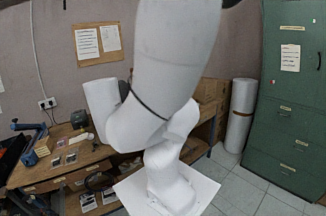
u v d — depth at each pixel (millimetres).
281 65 668
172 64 126
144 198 393
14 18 517
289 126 701
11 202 511
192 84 158
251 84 1075
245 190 930
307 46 443
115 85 634
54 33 809
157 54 122
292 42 534
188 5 84
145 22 108
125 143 226
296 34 484
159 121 198
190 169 506
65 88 1011
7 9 432
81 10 878
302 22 408
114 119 233
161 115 190
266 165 928
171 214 317
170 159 297
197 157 1294
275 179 832
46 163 505
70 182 530
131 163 1115
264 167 949
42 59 813
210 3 85
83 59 1035
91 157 576
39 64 807
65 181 512
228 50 1447
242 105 1195
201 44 113
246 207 760
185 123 277
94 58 1093
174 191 325
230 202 864
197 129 1677
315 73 444
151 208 352
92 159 564
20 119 782
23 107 787
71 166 506
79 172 554
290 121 689
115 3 1033
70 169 501
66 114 1069
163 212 327
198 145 1486
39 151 534
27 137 830
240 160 1328
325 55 339
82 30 944
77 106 1121
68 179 521
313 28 354
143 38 120
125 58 1287
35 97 849
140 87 170
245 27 1132
